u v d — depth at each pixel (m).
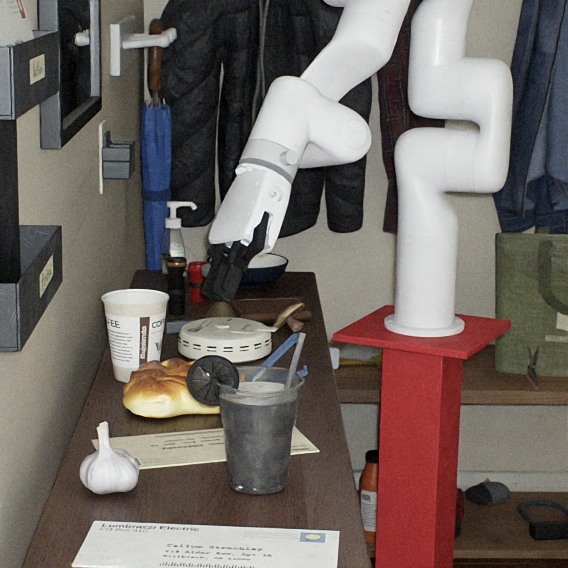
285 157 1.812
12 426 1.492
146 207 2.796
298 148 1.847
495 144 2.094
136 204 3.064
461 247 3.358
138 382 1.721
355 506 1.443
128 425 1.680
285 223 3.151
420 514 2.244
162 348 2.013
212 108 3.120
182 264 2.184
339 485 1.500
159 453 1.581
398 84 3.144
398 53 3.133
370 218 3.336
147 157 2.747
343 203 3.162
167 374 1.727
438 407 2.193
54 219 1.791
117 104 2.606
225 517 1.408
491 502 3.330
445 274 2.172
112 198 2.534
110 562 1.294
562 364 3.102
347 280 3.369
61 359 1.874
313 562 1.302
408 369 2.203
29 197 1.587
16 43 1.328
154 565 1.289
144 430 1.663
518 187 3.156
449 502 2.291
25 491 1.584
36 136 1.633
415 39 2.124
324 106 1.867
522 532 3.199
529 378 3.071
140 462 1.552
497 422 3.459
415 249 2.161
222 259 1.833
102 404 1.757
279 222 1.802
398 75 3.142
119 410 1.735
